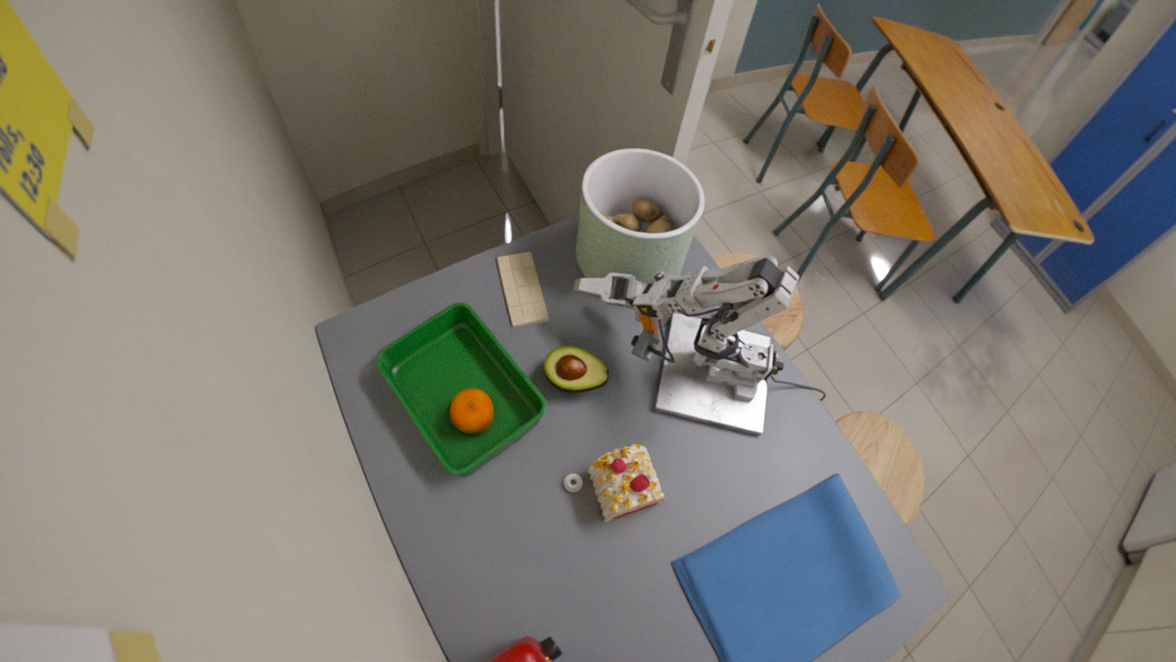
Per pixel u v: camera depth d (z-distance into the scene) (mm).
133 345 219
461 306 769
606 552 668
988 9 2981
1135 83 1335
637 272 797
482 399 703
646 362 811
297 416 489
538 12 1234
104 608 126
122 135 268
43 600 101
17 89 150
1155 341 1888
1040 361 1843
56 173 176
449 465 658
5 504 101
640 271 795
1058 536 1468
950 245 2093
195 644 166
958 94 1593
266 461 352
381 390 740
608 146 1196
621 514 669
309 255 1026
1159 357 1884
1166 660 861
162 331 259
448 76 1610
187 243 347
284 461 392
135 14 330
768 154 1997
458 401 696
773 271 585
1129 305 1970
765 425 781
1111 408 1776
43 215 160
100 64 249
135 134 291
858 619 641
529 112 1595
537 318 820
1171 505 1330
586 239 800
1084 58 4061
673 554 675
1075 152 1676
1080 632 1296
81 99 217
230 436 305
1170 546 1209
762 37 2225
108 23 270
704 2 702
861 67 2776
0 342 121
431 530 654
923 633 1291
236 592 221
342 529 464
